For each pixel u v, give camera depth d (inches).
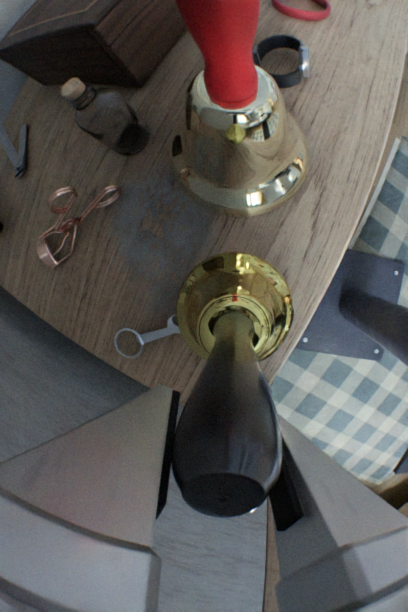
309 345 40.90
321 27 5.46
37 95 8.13
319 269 7.67
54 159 8.55
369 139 6.46
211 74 3.11
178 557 5.12
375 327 25.29
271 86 3.61
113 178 8.29
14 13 3.68
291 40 5.39
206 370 2.27
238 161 5.32
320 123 6.71
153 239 8.40
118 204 8.42
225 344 2.96
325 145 6.85
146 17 4.48
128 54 5.38
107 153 8.15
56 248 9.18
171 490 7.94
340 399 41.97
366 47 5.30
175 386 9.25
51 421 8.28
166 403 2.02
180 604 3.31
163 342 9.01
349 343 39.57
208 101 3.83
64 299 9.50
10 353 10.19
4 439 6.15
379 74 5.59
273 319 4.89
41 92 8.07
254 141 4.58
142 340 8.82
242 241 7.95
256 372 2.17
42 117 8.30
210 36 2.01
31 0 3.63
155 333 8.71
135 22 4.37
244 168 5.65
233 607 3.44
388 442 41.56
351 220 7.18
